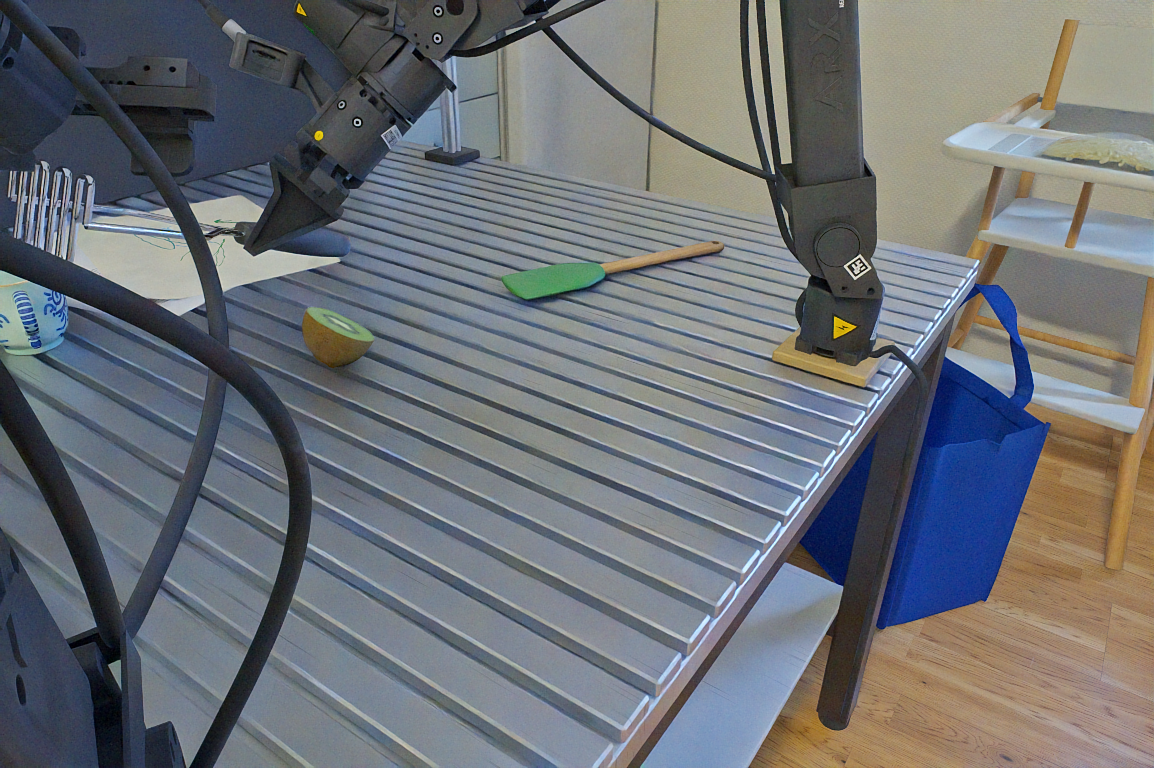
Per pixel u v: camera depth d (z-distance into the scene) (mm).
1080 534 1675
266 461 577
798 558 1604
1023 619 1472
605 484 571
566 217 1038
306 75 633
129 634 241
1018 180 1965
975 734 1265
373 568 485
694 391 667
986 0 1855
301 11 610
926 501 1301
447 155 1239
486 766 375
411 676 423
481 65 1820
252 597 464
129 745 216
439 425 619
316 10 605
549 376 686
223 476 561
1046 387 1550
